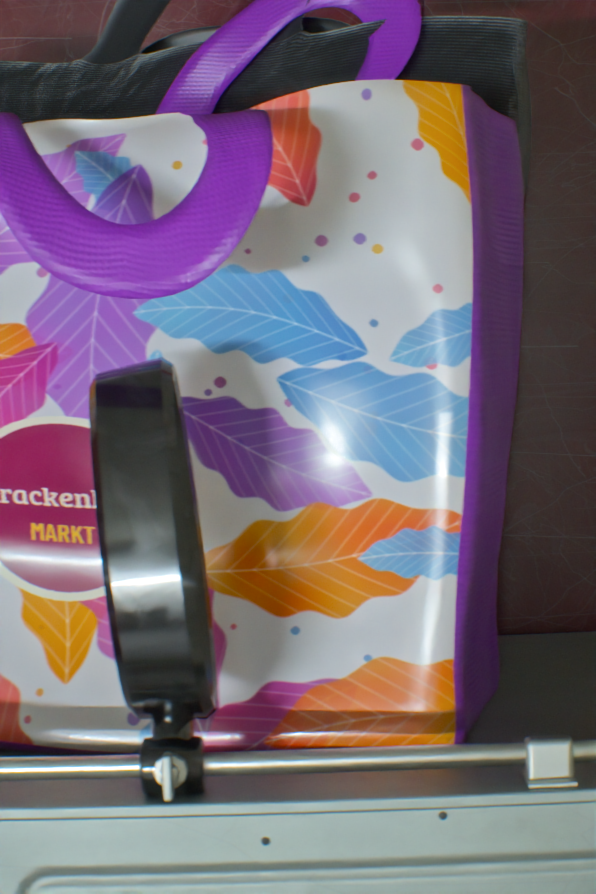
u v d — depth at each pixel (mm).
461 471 975
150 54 1253
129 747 996
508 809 887
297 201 969
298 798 888
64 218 887
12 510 1027
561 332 1475
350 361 989
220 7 1486
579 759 902
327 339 989
